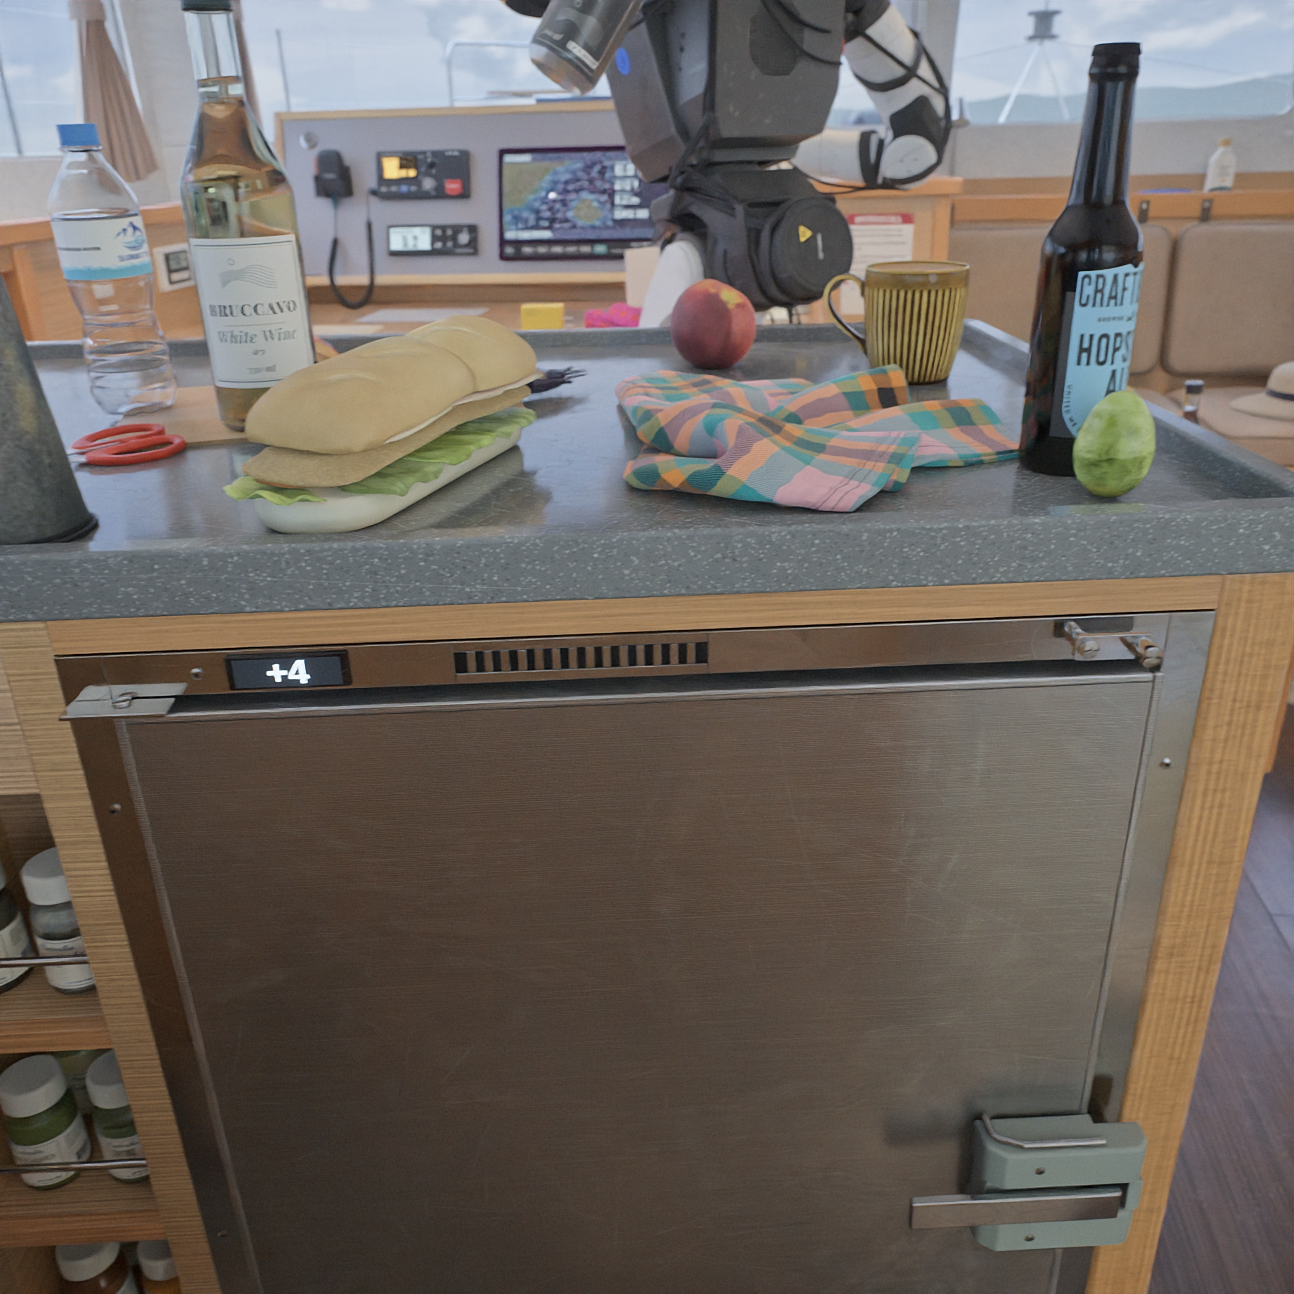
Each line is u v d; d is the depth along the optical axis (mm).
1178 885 659
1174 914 668
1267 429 2688
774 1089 695
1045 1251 765
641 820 612
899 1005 672
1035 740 602
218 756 586
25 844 789
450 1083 682
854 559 556
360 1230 730
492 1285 756
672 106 1394
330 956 641
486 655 580
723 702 585
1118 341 632
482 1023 665
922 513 561
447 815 606
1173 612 587
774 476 619
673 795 607
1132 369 3129
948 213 2424
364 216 2464
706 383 851
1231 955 1650
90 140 796
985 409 748
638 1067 684
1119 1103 726
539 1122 698
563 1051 676
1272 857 1867
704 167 1479
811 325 1116
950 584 564
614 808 609
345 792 598
